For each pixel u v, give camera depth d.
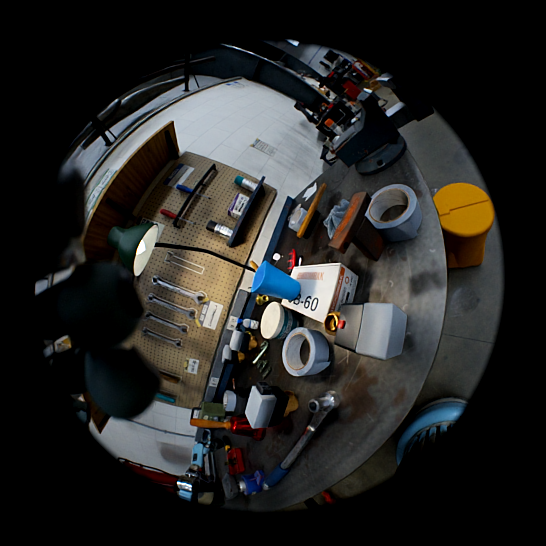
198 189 0.611
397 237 0.154
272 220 0.811
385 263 0.178
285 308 0.352
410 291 0.125
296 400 0.217
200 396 0.603
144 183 0.448
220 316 0.678
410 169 0.126
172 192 0.552
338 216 0.294
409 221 0.115
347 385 0.153
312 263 0.393
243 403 0.403
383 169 0.196
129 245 0.179
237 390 0.435
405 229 0.129
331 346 0.223
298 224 0.517
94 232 0.258
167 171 0.521
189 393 0.577
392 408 0.073
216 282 0.671
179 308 0.586
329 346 0.227
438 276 0.087
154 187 0.502
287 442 0.159
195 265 0.628
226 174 0.668
